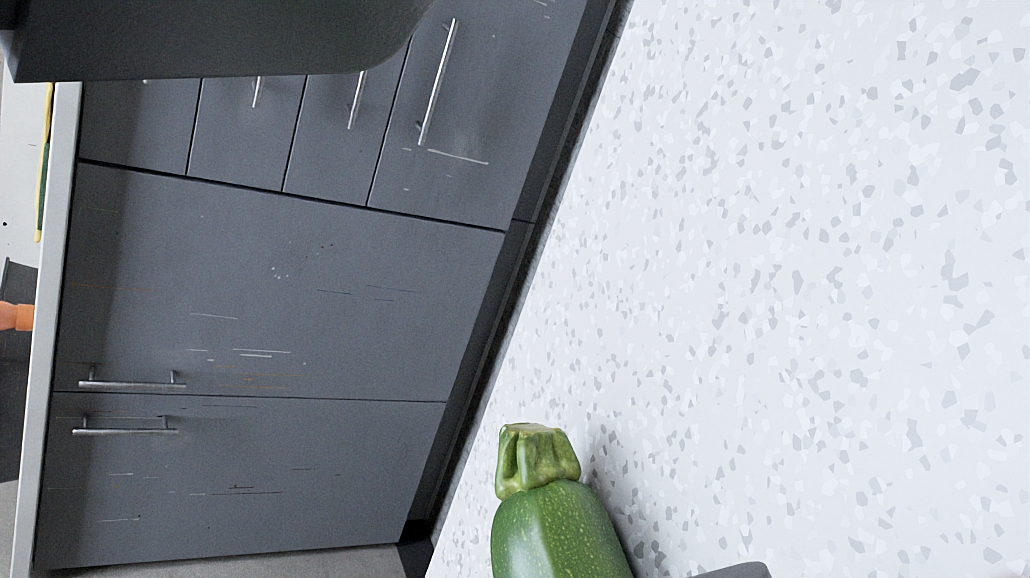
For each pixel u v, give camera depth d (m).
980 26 0.138
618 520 0.211
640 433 0.206
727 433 0.180
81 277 1.219
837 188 0.160
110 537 1.485
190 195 1.229
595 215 0.232
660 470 0.198
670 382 0.198
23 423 1.389
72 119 1.078
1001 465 0.129
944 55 0.143
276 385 1.477
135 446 1.411
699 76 0.199
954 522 0.134
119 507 1.461
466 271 1.537
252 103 1.160
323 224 1.353
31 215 1.666
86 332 1.266
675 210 0.202
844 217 0.158
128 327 1.293
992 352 0.131
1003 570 0.127
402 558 1.839
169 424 1.418
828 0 0.166
